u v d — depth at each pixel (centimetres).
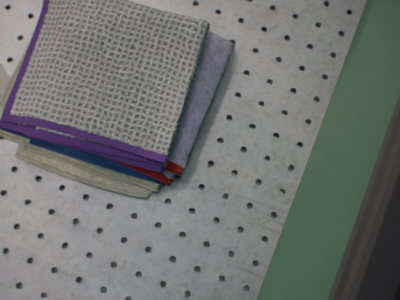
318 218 57.3
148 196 82.2
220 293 80.6
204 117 82.5
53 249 81.0
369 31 72.3
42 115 80.6
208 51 83.6
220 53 83.9
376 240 20.2
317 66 86.1
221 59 83.7
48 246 81.0
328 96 85.4
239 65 85.9
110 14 83.1
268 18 87.1
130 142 80.1
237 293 80.6
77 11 83.5
